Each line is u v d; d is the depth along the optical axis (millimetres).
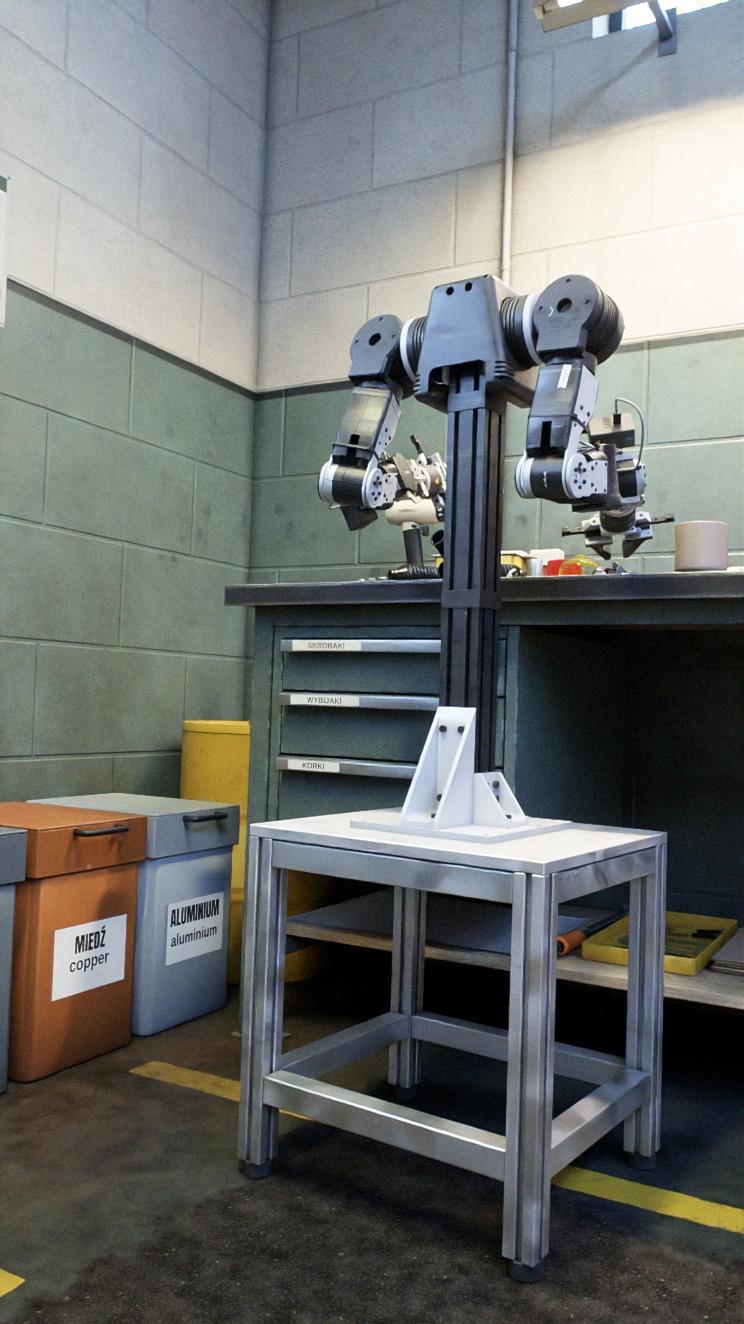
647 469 2401
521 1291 1165
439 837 1363
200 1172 1428
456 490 1498
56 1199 1339
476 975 2512
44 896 1748
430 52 2732
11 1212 1302
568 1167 1483
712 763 2299
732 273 2332
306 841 1390
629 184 2456
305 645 1942
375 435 1517
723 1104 1741
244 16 2884
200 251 2729
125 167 2482
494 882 1230
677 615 1644
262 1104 1413
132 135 2502
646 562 2392
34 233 2242
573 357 1384
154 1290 1143
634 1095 1429
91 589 2401
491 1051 1626
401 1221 1313
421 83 2741
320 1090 1370
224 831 2168
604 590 1656
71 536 2345
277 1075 1419
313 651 1934
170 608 2641
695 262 2372
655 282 2414
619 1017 2211
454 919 2173
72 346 2341
